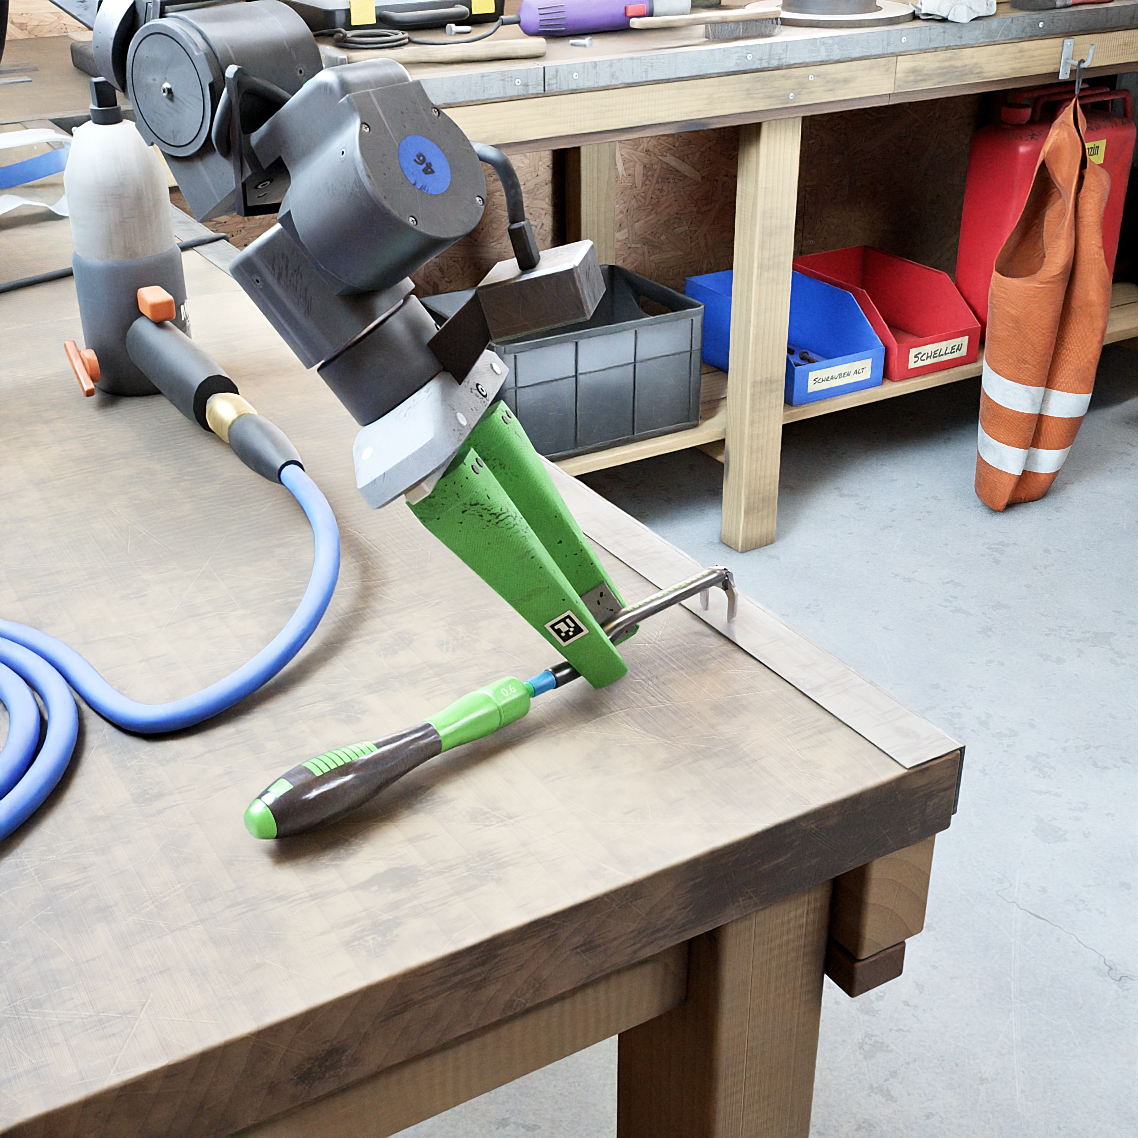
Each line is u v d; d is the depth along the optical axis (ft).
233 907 1.760
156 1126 1.570
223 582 2.472
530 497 2.173
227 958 1.684
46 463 2.906
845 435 10.496
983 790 6.822
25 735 2.014
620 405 8.372
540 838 1.871
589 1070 5.359
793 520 9.304
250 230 8.705
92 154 3.007
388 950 1.694
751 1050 2.173
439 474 1.972
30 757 1.998
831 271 10.265
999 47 8.210
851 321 9.414
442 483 1.967
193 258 4.142
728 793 1.952
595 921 1.793
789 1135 2.313
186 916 1.746
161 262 3.119
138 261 3.091
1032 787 6.840
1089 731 7.237
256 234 8.733
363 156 1.764
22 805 1.886
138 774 1.996
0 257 4.162
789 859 1.936
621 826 1.891
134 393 3.212
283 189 2.052
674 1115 2.298
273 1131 1.842
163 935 1.718
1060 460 9.336
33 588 2.457
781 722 2.097
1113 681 7.634
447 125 1.870
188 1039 1.576
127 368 3.177
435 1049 1.931
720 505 9.501
